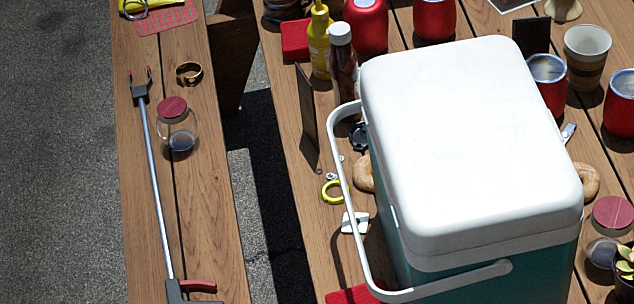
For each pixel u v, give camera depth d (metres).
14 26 3.332
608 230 1.644
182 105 2.287
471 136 1.457
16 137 3.002
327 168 1.882
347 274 1.733
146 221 2.228
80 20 3.336
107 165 2.920
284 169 2.894
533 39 1.913
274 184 2.860
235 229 2.209
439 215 1.369
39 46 3.261
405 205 1.383
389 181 1.445
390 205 1.488
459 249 1.393
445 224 1.361
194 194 2.274
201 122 2.413
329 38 1.824
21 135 3.007
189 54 2.566
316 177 1.869
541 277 1.501
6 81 3.161
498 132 1.461
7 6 3.403
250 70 2.911
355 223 1.505
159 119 2.289
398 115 1.486
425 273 1.424
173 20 2.650
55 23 3.332
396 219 1.428
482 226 1.371
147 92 2.446
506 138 1.454
